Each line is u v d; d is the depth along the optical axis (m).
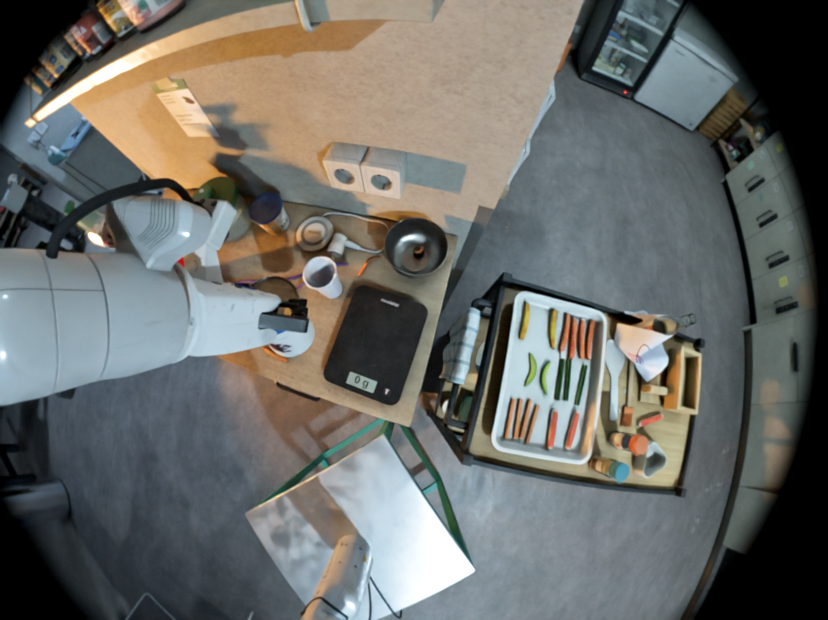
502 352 0.596
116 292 0.099
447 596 1.065
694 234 1.450
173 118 0.422
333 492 0.586
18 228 2.228
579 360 0.571
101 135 1.395
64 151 1.066
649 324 0.489
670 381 0.513
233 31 0.141
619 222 1.515
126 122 0.435
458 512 1.190
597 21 1.447
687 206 1.513
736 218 1.409
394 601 0.501
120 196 0.101
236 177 0.611
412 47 0.244
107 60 0.164
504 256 1.511
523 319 0.601
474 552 1.125
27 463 1.362
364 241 0.615
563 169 1.647
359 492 0.583
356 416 1.353
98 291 0.089
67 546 1.142
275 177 0.577
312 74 0.306
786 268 0.863
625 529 1.046
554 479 0.501
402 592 0.507
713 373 1.194
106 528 1.216
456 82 0.273
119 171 1.693
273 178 0.582
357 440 1.322
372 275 0.592
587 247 1.487
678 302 1.343
